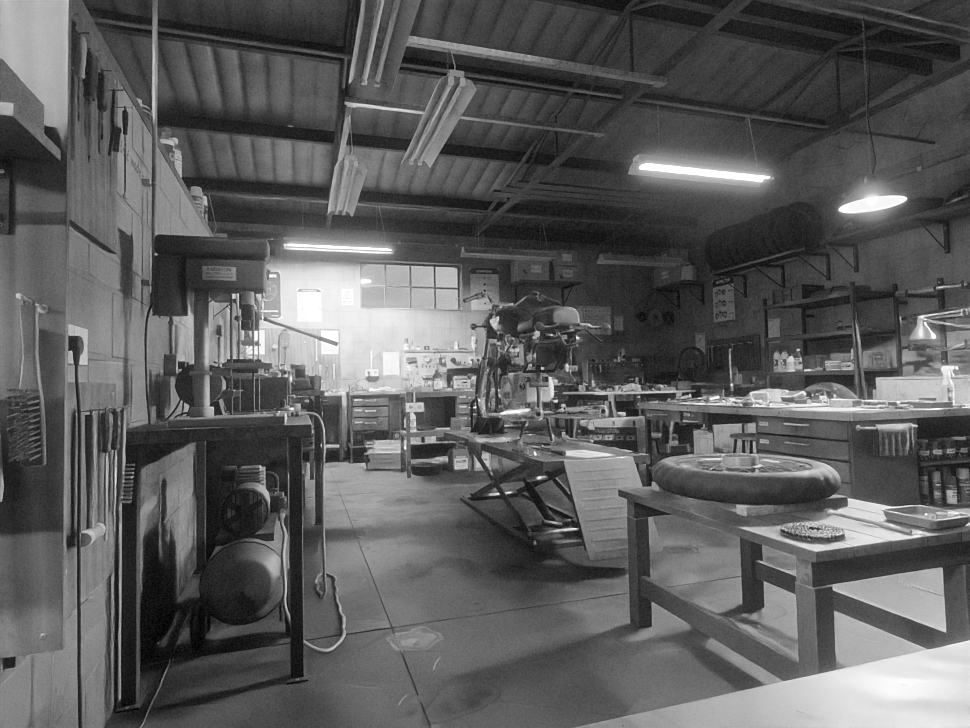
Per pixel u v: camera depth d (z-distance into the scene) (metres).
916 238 5.546
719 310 8.142
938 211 4.967
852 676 0.223
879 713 0.198
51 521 1.056
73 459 1.329
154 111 2.034
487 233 8.304
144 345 1.871
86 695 1.455
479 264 8.215
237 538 2.120
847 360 5.750
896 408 3.391
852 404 3.597
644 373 8.941
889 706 0.202
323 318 7.532
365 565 2.978
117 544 1.713
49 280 1.072
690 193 7.833
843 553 1.411
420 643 2.064
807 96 5.910
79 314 1.428
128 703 1.684
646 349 8.972
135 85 5.039
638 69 5.297
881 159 5.892
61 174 1.086
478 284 8.190
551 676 1.812
